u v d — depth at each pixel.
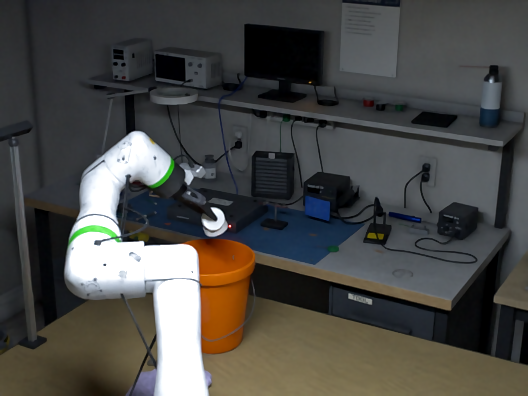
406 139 3.391
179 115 3.914
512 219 3.272
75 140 4.283
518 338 3.407
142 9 3.840
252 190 3.523
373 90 3.399
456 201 3.364
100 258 1.887
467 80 3.197
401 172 3.445
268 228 3.222
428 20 3.203
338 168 3.583
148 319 2.756
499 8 3.061
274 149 3.713
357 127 3.482
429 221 3.303
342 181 3.408
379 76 3.368
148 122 4.016
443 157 3.336
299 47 3.333
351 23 3.356
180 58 3.576
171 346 1.843
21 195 2.445
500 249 3.255
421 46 3.247
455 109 3.221
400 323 2.869
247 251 2.602
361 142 3.494
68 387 2.391
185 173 2.392
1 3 4.044
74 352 2.565
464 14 3.130
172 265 1.905
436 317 2.785
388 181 3.486
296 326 2.719
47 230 3.619
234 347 2.581
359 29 3.346
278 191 3.508
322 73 3.339
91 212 2.058
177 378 1.807
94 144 4.228
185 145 3.948
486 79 3.012
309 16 3.441
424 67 3.265
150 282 1.907
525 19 3.028
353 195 3.388
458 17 3.144
